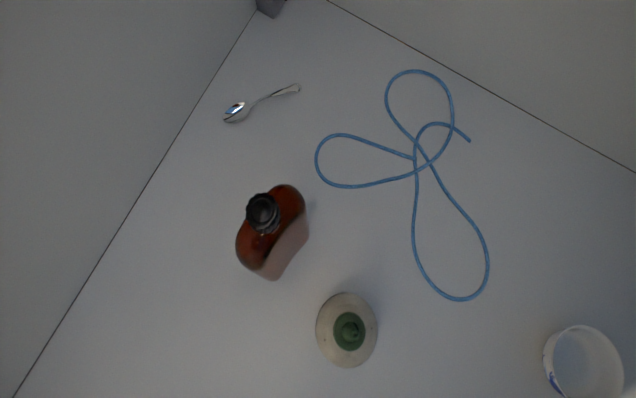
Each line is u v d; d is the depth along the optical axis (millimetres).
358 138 577
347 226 549
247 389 494
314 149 579
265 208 335
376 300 522
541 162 572
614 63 450
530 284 527
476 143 581
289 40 628
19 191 369
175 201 559
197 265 535
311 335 511
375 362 502
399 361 502
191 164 574
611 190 561
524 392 492
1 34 295
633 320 514
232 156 577
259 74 612
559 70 500
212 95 603
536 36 479
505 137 583
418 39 601
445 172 569
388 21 607
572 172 568
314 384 496
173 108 546
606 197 558
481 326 513
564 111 550
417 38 600
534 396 491
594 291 524
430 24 562
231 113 591
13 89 322
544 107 565
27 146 356
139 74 453
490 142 581
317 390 494
